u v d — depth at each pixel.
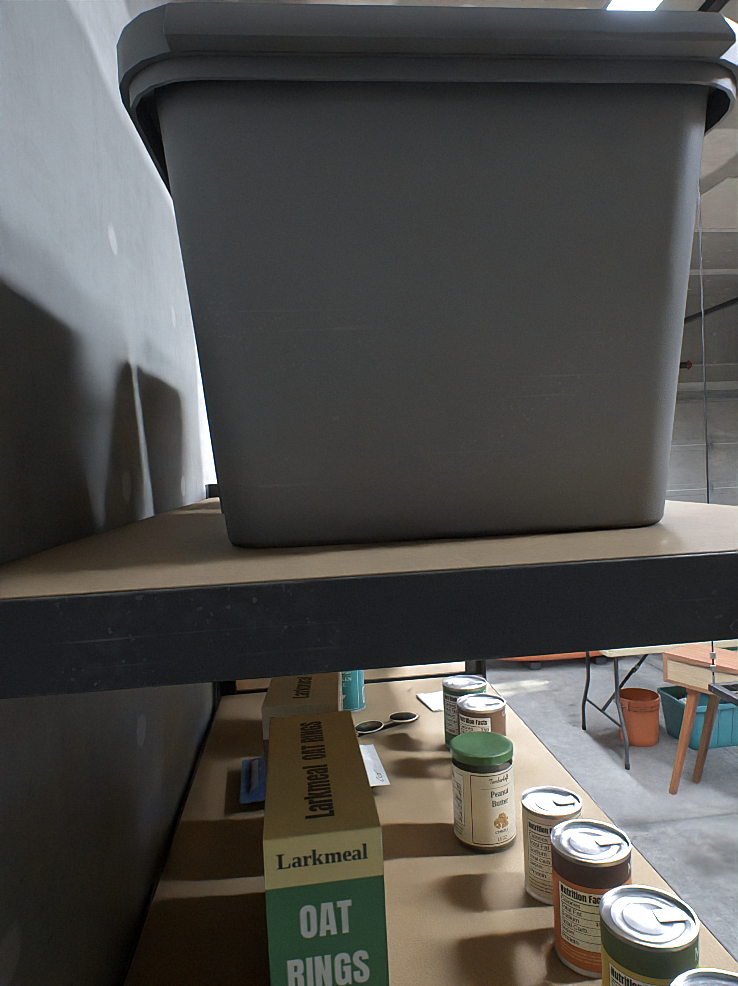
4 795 0.465
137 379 0.925
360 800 0.419
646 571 0.339
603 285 0.444
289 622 0.319
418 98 0.418
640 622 0.339
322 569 0.346
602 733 4.508
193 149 0.411
